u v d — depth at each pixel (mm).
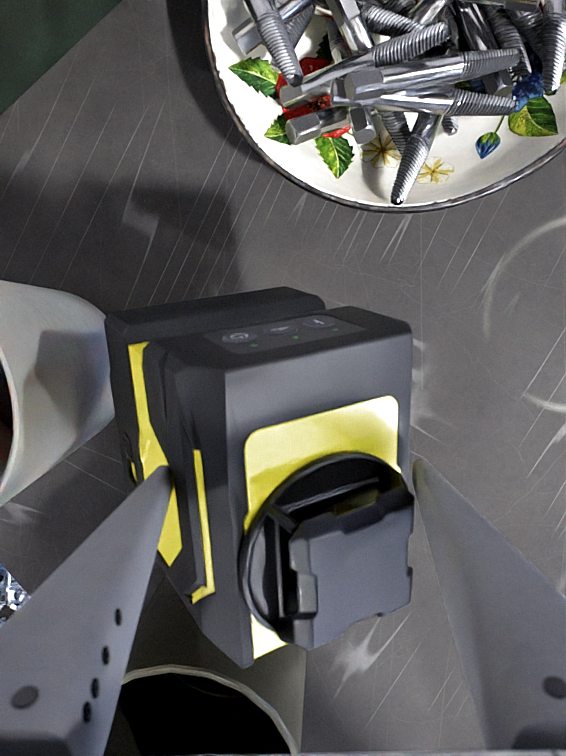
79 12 326
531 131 307
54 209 361
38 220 362
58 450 278
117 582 142
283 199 353
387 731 394
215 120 349
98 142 354
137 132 352
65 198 359
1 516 389
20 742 107
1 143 357
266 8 263
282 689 280
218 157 351
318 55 331
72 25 331
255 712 376
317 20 329
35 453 246
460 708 389
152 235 359
